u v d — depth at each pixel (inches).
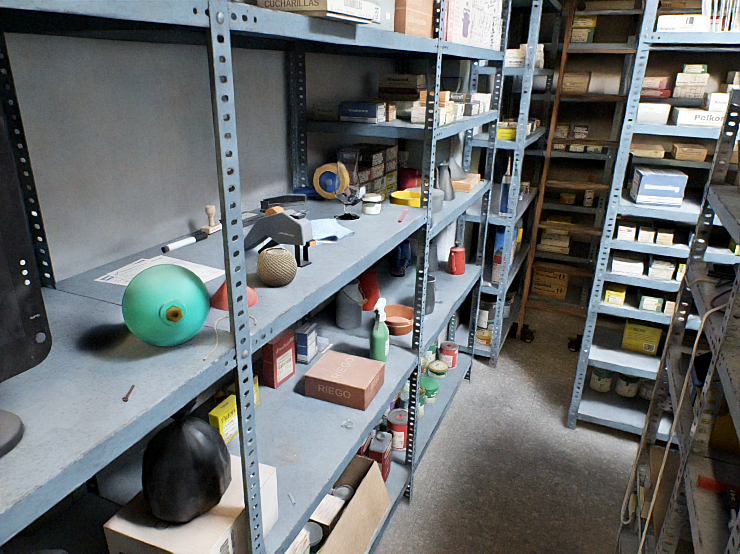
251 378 36.28
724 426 46.76
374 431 89.58
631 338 100.71
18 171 39.17
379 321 70.36
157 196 53.09
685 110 80.90
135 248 51.63
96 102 45.12
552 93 140.77
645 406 105.13
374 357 72.59
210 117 58.16
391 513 76.33
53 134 42.12
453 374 110.23
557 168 155.34
